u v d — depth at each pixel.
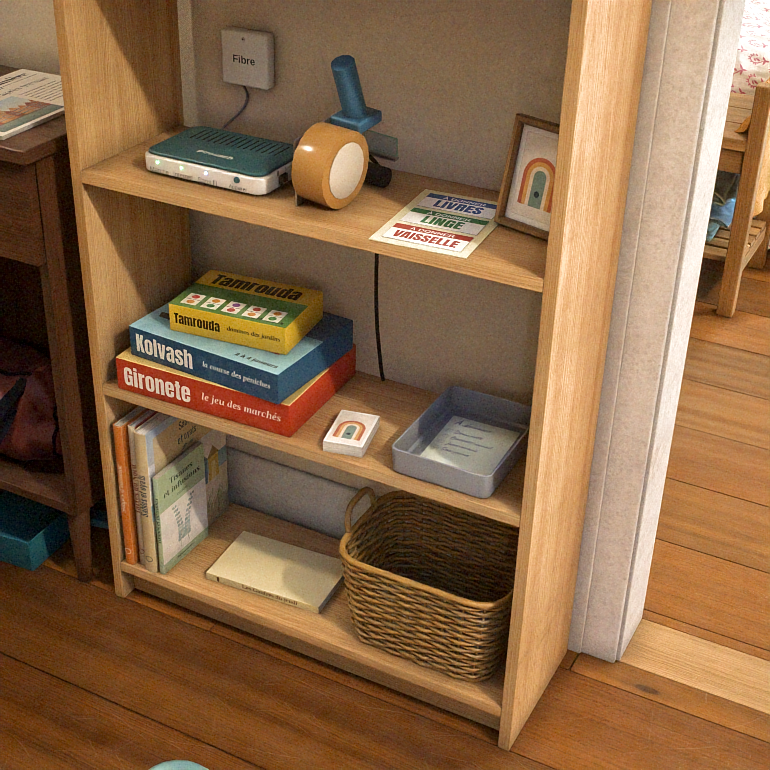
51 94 1.901
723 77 1.593
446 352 1.911
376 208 1.645
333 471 2.132
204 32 1.862
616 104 1.486
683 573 2.218
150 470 1.963
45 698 1.916
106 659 1.993
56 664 1.980
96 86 1.723
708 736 1.881
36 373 2.062
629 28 1.454
